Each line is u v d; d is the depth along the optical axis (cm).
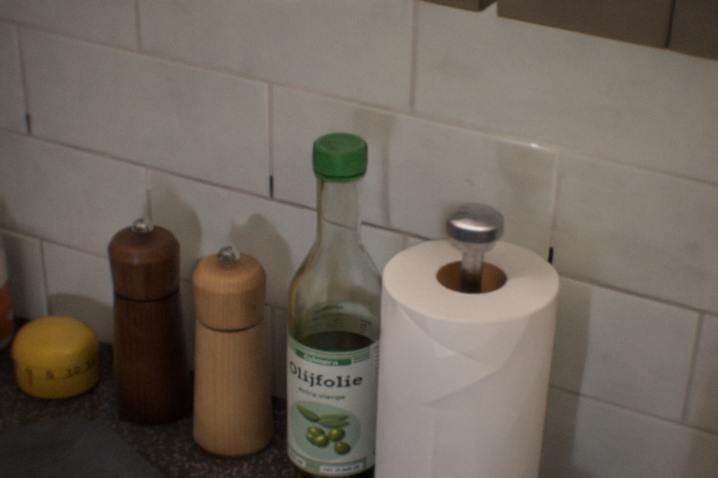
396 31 101.3
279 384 122.5
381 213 109.4
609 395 108.5
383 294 96.0
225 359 111.6
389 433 100.0
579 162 100.1
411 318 93.5
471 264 95.0
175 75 111.4
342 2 102.0
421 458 98.8
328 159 99.2
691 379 104.8
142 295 113.1
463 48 99.7
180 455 116.6
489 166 103.4
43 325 121.9
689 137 95.7
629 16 54.1
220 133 112.3
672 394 106.0
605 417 109.6
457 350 93.3
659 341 104.4
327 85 105.9
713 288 100.3
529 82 98.8
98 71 114.5
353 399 108.2
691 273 100.5
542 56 97.4
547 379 98.7
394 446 100.0
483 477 99.1
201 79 110.6
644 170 98.4
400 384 96.9
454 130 103.2
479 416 96.1
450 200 106.2
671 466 109.2
